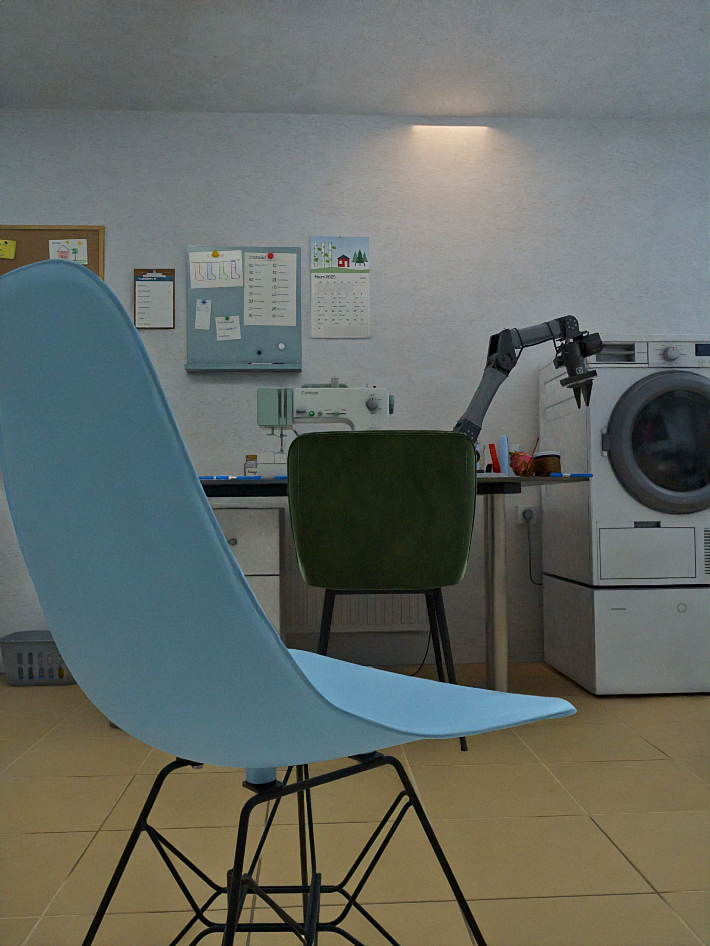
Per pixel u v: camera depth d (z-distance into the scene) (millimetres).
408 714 830
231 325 3216
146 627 615
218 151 3259
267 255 3229
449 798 1750
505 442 2794
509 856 1459
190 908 1282
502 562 2561
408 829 1584
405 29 2709
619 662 2619
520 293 3303
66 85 3045
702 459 3002
